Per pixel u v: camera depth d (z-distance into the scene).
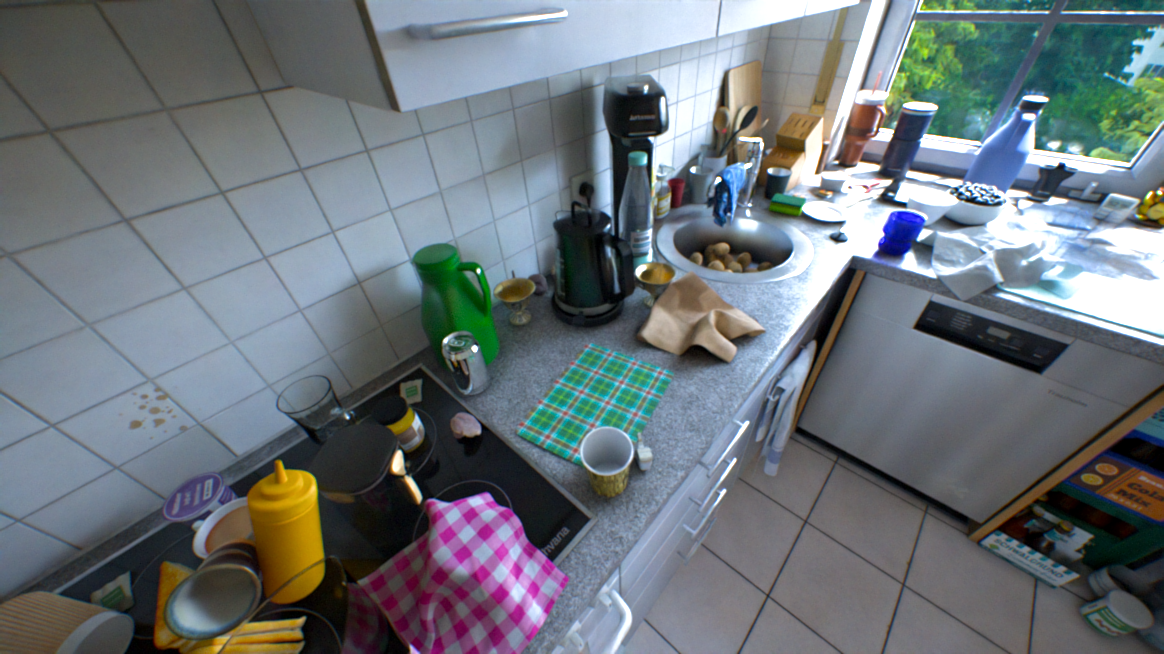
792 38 1.436
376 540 0.593
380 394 0.807
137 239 0.515
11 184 0.428
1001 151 1.248
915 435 1.286
